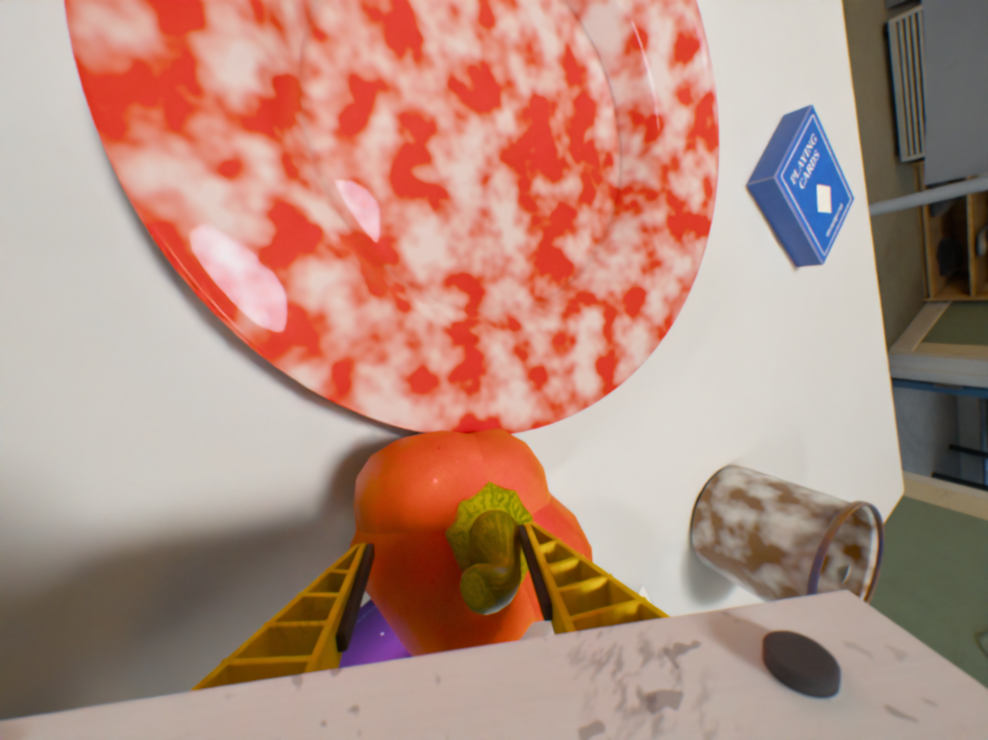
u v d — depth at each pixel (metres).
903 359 2.096
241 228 0.130
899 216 2.037
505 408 0.182
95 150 0.128
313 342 0.142
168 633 0.151
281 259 0.136
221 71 0.124
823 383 0.365
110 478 0.138
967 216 1.979
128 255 0.134
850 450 0.406
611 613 0.078
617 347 0.211
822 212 0.297
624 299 0.213
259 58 0.131
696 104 0.218
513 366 0.185
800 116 0.278
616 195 0.221
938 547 1.327
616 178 0.219
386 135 0.162
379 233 0.165
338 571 0.099
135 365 0.138
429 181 0.172
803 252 0.306
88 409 0.134
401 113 0.164
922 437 2.530
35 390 0.127
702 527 0.285
